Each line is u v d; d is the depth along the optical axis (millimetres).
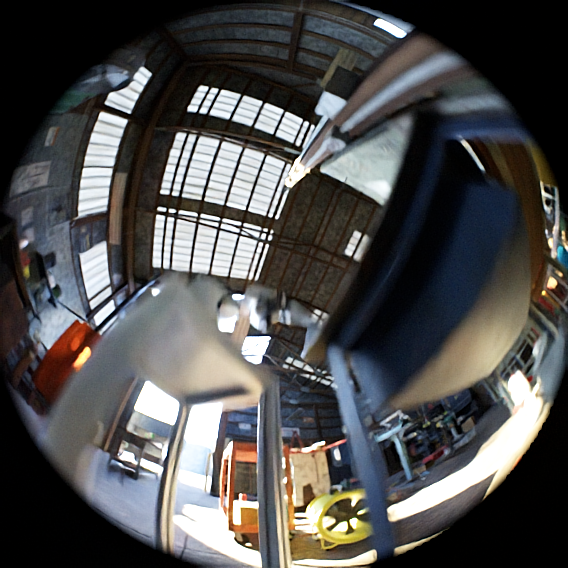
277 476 200
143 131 2095
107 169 1808
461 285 170
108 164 1758
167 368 391
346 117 294
